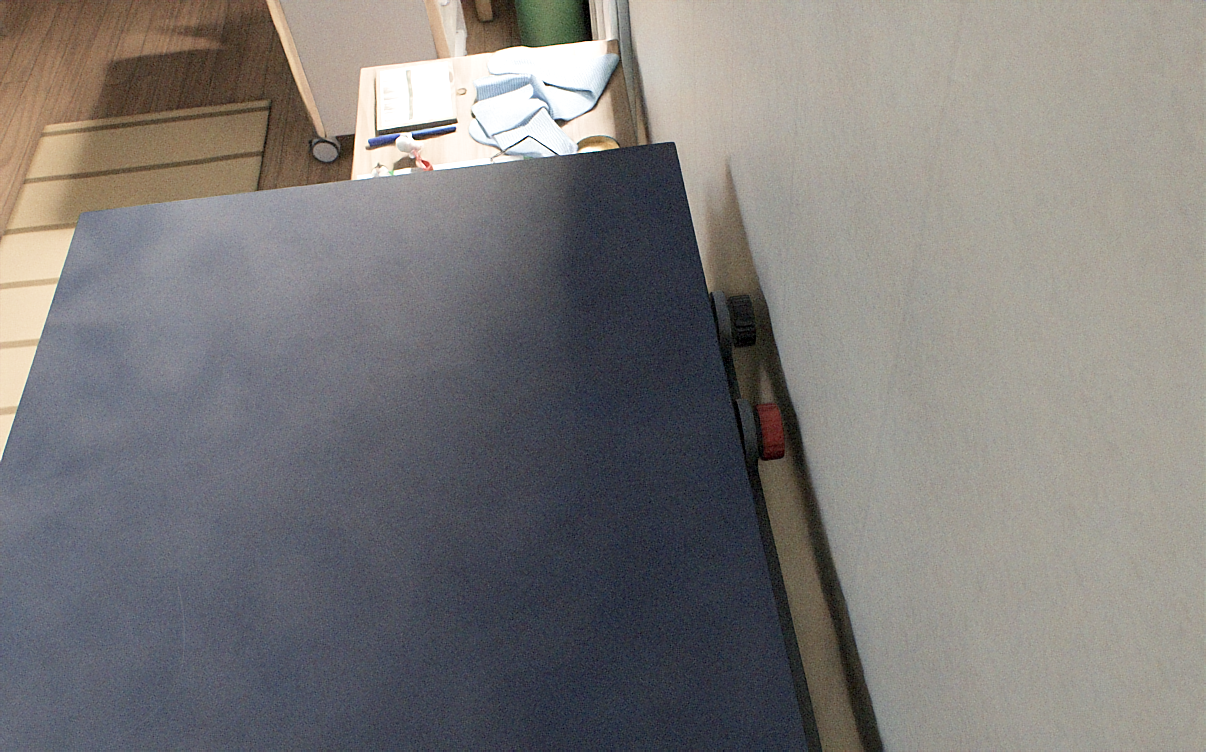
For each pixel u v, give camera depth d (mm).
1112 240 252
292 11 2638
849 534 591
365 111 1812
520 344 747
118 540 665
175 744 579
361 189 864
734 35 767
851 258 506
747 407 700
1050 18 269
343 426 710
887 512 500
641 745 563
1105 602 280
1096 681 292
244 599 633
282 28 2665
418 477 680
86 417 729
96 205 2937
